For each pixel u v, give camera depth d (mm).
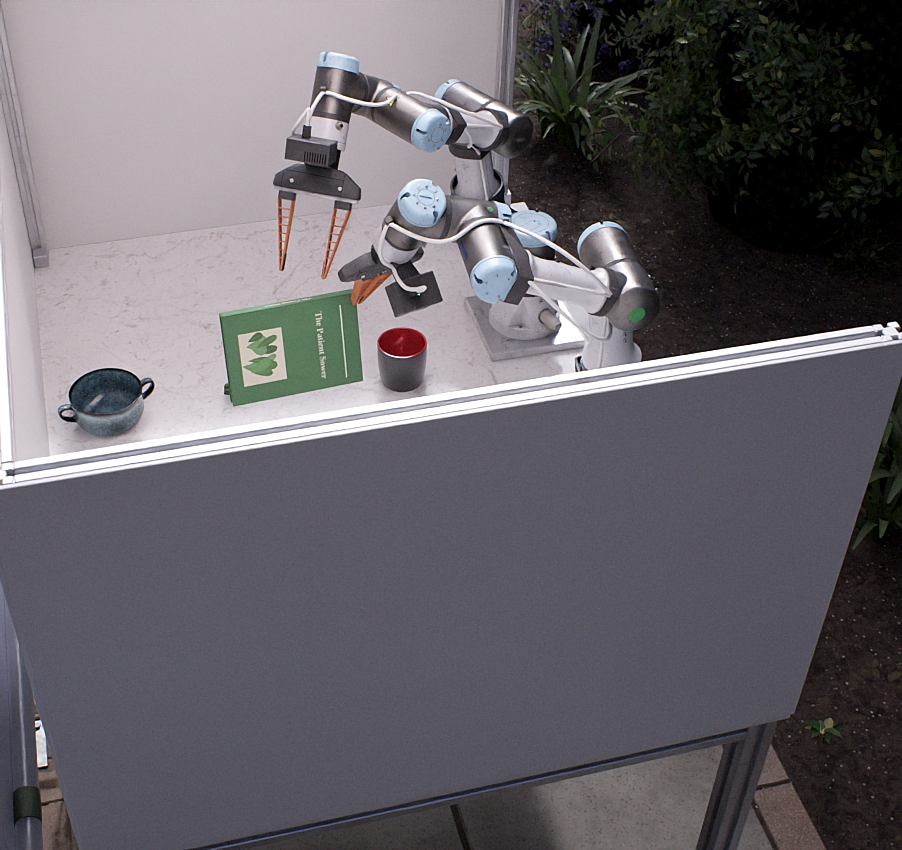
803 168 4005
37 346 2376
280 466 1339
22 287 2236
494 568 1521
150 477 1305
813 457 1538
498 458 1409
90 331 2494
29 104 2479
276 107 2612
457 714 1682
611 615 1632
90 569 1363
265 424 1341
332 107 2053
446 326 2521
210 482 1329
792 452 1523
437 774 1757
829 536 1642
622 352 2053
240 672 1525
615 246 1933
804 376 1448
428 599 1526
